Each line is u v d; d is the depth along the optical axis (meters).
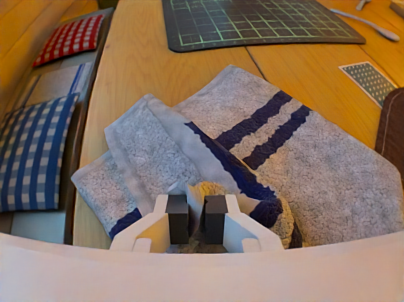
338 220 0.120
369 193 0.125
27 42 0.900
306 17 0.315
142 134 0.161
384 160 0.139
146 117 0.166
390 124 0.185
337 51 0.261
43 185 0.462
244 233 0.082
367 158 0.143
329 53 0.257
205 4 0.342
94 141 0.183
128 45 0.274
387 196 0.118
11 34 0.767
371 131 0.182
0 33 0.690
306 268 0.053
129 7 0.362
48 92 0.715
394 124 0.185
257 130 0.166
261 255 0.059
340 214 0.122
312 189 0.135
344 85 0.219
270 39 0.266
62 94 0.701
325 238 0.116
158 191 0.137
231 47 0.259
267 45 0.263
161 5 0.355
